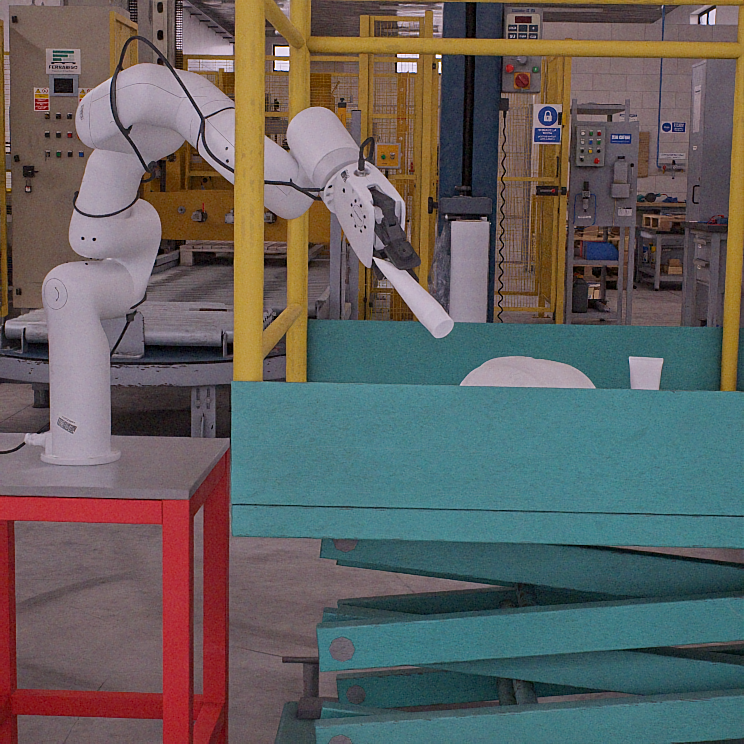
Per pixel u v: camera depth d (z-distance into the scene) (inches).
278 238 392.07
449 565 72.14
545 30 690.03
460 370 94.53
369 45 90.97
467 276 226.35
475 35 234.25
